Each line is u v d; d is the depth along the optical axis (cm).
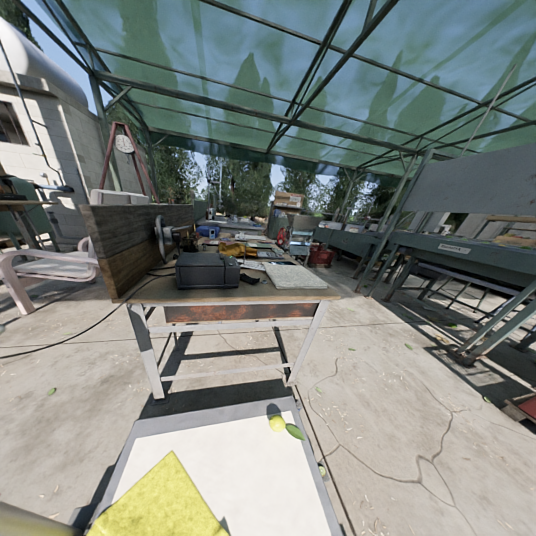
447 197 137.0
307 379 99.0
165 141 453.3
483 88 262.7
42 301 140.1
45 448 62.2
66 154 232.4
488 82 252.7
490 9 176.3
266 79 271.5
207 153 485.5
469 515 57.8
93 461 60.4
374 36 205.7
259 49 229.7
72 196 256.4
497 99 273.0
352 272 304.9
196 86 295.3
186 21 205.0
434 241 146.6
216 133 424.7
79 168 242.1
